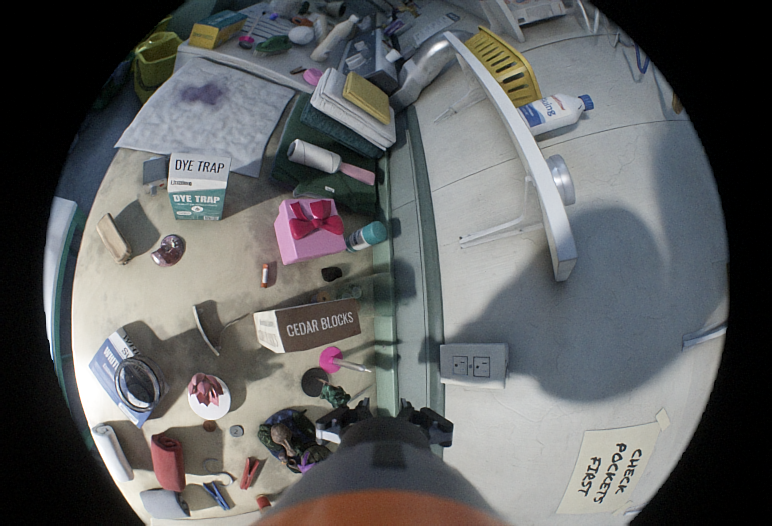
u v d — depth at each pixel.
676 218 0.088
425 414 0.194
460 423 0.320
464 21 0.359
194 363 0.214
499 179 0.323
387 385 0.439
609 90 0.126
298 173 0.368
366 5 0.791
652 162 0.107
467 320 0.349
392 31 0.503
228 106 0.268
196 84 0.197
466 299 0.355
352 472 0.054
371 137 0.422
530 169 0.155
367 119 0.379
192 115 0.210
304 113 0.349
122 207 0.136
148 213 0.177
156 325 0.179
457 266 0.376
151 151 0.161
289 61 0.368
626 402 0.129
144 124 0.133
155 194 0.177
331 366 0.391
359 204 0.484
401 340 0.451
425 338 0.409
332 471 0.056
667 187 0.093
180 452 0.128
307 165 0.361
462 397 0.329
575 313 0.220
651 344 0.120
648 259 0.137
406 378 0.427
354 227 0.498
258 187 0.331
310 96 0.375
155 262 0.187
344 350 0.423
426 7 0.531
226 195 0.284
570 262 0.135
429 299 0.404
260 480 0.221
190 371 0.206
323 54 0.423
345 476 0.051
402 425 0.125
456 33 0.271
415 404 0.399
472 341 0.336
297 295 0.369
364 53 0.470
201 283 0.245
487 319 0.322
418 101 0.496
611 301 0.181
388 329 0.458
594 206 0.203
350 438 0.111
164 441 0.121
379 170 0.553
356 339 0.450
